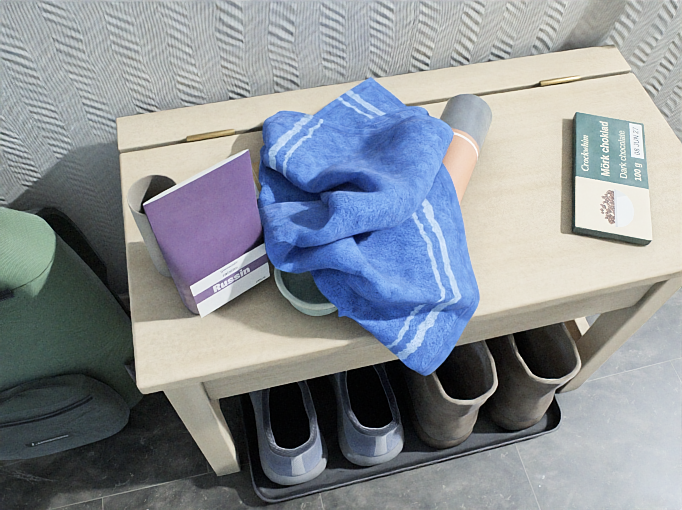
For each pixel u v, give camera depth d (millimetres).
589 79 733
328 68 702
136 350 531
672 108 930
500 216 616
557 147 667
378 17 659
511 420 932
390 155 567
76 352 758
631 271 588
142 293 559
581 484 930
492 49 739
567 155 661
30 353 719
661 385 1016
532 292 573
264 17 625
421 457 938
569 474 937
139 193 513
